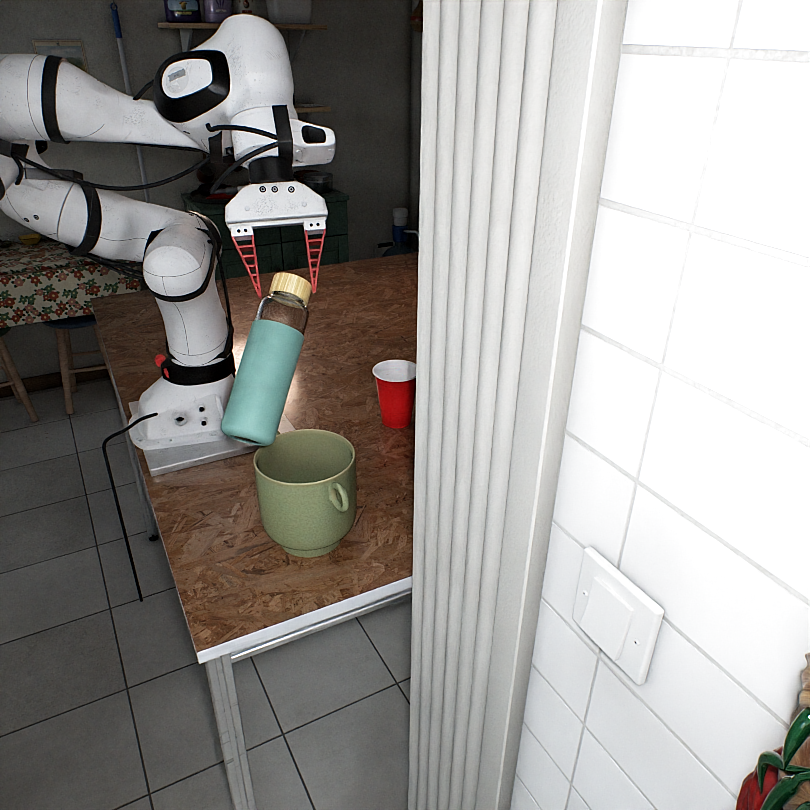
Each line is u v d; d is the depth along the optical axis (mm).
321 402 1449
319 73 3356
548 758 748
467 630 808
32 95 893
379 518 1110
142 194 3214
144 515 2337
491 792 852
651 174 446
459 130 589
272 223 876
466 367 670
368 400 1459
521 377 590
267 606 940
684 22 400
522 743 795
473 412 687
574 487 595
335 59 3363
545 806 780
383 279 2155
